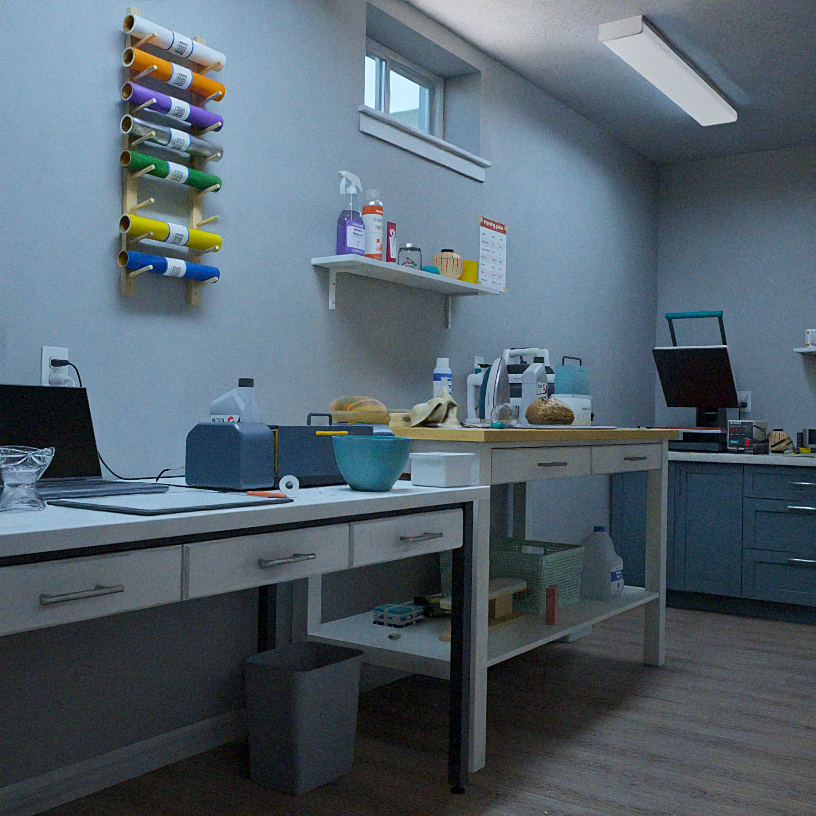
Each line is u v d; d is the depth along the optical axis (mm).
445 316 3635
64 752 2273
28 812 2184
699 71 4004
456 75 3887
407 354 3429
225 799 2305
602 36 3548
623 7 3403
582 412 3611
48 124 2218
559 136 4422
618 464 3293
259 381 2805
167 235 2427
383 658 2689
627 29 3492
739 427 4703
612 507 4918
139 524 1495
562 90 4272
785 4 3353
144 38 2371
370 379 3250
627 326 5126
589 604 3380
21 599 1363
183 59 2552
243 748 2659
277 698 2343
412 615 2988
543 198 4296
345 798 2325
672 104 4432
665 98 4352
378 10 3279
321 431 2232
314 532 1892
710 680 3454
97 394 2339
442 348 3620
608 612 3246
